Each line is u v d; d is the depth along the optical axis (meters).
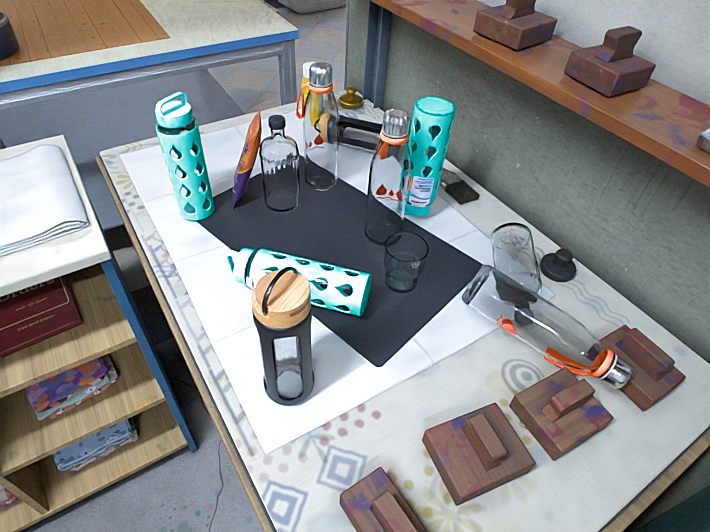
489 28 0.739
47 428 1.107
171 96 0.769
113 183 1.012
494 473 0.576
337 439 0.634
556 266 0.857
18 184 0.889
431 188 0.885
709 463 0.828
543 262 0.867
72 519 1.276
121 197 0.966
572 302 0.824
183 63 1.473
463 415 0.628
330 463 0.611
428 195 0.895
